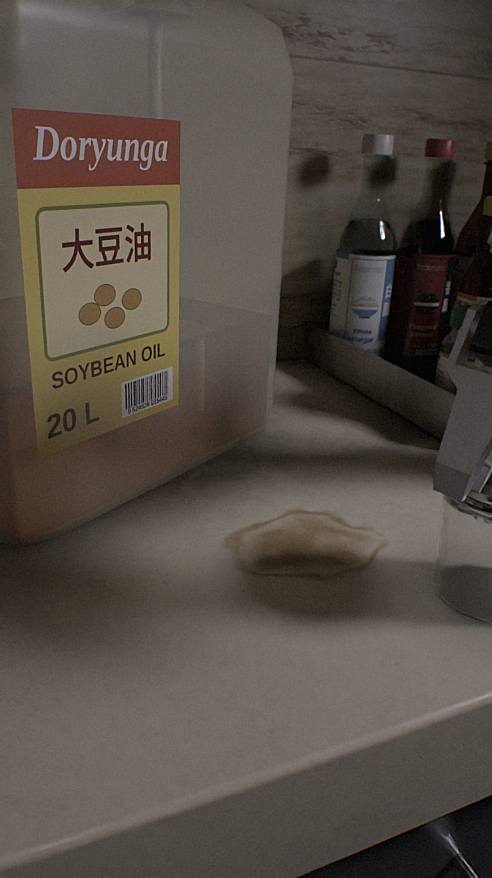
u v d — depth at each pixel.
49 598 0.391
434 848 0.422
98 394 0.426
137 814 0.267
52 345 0.386
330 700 0.327
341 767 0.304
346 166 0.788
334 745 0.303
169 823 0.272
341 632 0.374
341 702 0.326
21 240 0.351
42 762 0.286
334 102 0.752
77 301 0.392
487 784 0.366
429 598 0.406
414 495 0.529
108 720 0.310
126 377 0.443
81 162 0.368
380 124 0.784
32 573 0.412
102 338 0.416
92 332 0.408
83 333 0.403
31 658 0.344
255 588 0.409
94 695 0.323
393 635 0.374
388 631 0.377
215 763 0.290
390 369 0.684
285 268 0.806
